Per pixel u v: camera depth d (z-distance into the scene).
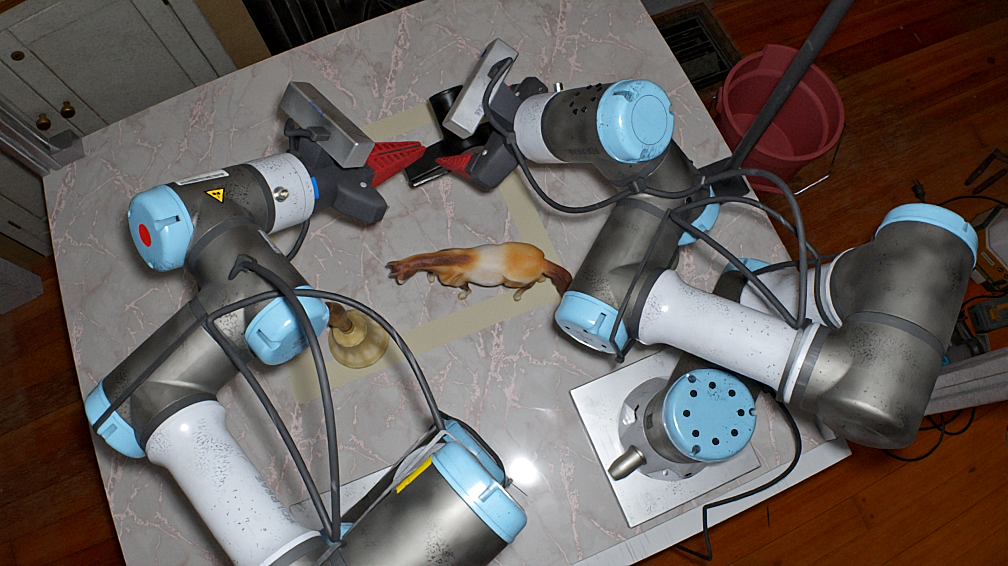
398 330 0.865
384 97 0.963
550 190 0.920
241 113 0.957
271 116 0.955
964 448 1.509
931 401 0.641
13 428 1.517
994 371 0.535
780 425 0.830
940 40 1.849
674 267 0.877
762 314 0.471
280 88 0.969
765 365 0.454
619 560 0.787
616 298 0.505
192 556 0.781
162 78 1.310
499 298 0.877
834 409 0.419
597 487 0.809
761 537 1.458
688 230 0.504
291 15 1.306
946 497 1.476
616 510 0.801
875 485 1.488
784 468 0.817
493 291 0.880
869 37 1.845
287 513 0.415
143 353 0.432
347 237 0.901
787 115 1.683
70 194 0.922
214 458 0.412
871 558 1.440
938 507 1.470
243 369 0.416
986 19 1.879
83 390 0.839
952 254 0.425
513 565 0.783
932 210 0.440
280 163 0.525
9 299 1.556
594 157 0.516
